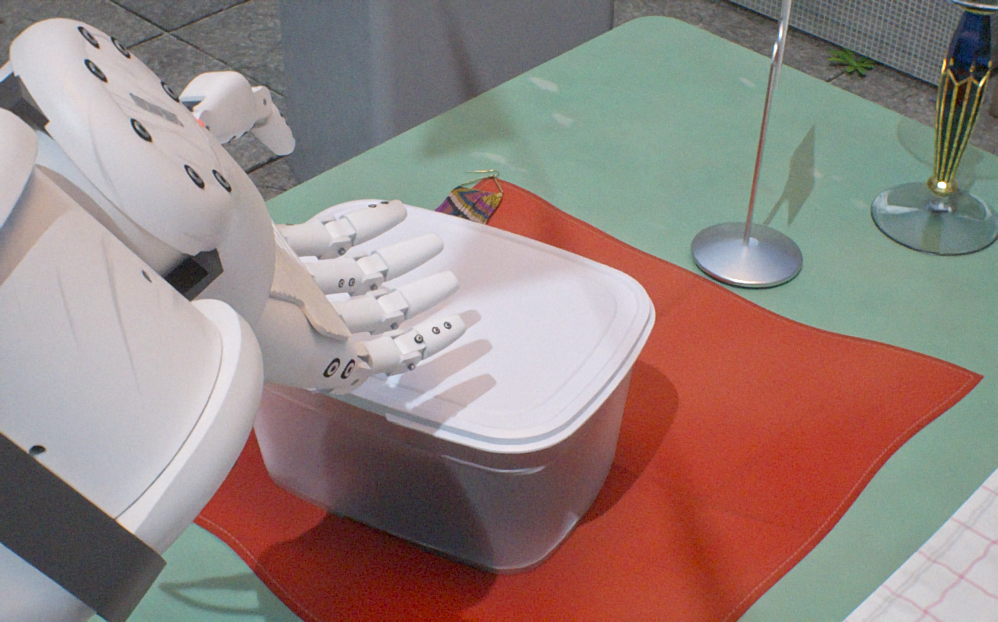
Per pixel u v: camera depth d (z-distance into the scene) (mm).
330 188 1013
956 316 907
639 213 991
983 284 932
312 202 1000
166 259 419
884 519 775
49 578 343
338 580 741
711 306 912
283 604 730
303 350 541
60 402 346
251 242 471
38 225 345
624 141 1060
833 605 730
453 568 748
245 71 2643
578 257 774
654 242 965
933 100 2565
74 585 343
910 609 727
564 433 679
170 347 365
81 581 344
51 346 342
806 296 922
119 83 413
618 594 735
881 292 925
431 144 1056
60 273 345
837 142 1060
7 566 337
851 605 730
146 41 2738
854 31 2631
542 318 736
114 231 402
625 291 754
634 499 785
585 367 708
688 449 815
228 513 774
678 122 1080
